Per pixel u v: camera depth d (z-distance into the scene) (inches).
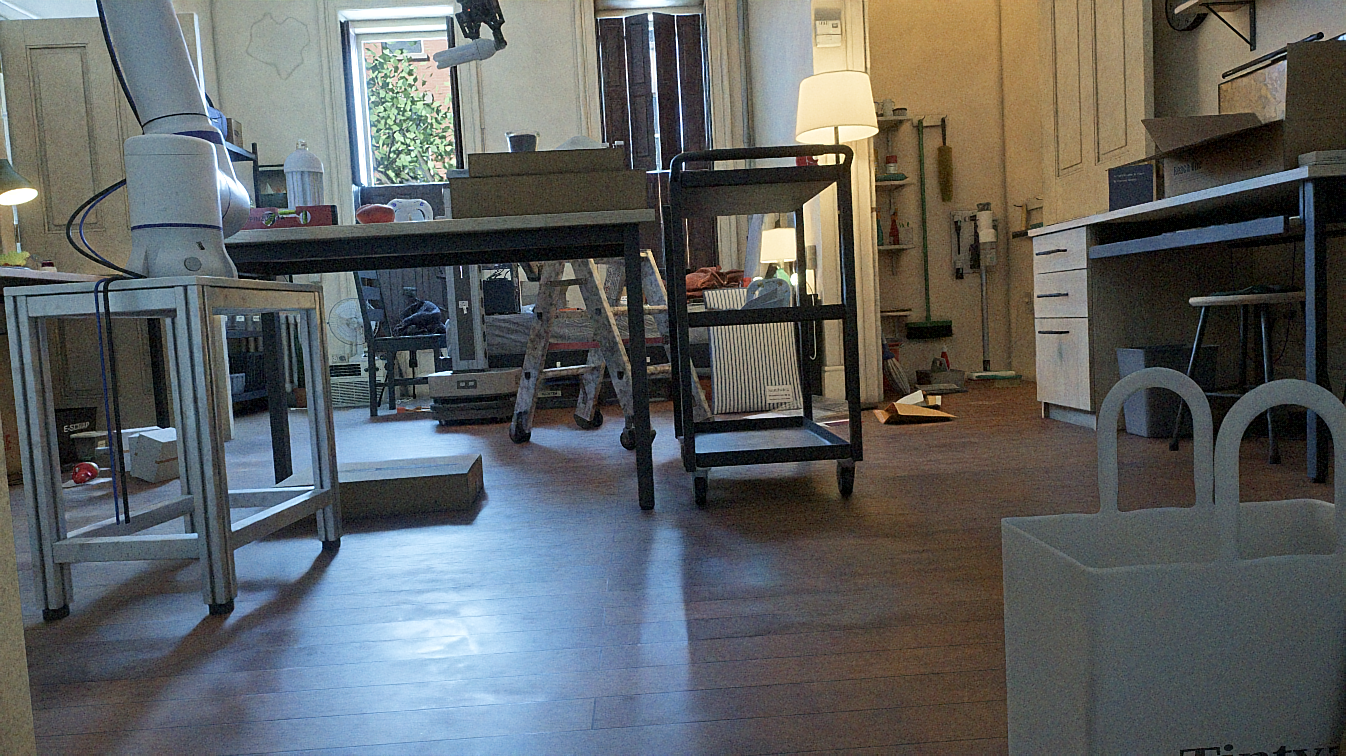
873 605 53.57
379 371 229.31
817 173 81.19
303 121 242.50
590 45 243.64
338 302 231.38
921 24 198.43
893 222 196.89
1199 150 91.14
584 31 243.05
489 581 63.27
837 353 168.64
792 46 184.40
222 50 240.53
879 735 37.26
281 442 101.39
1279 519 27.79
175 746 39.94
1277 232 80.95
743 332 164.53
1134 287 116.36
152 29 69.56
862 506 80.48
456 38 241.83
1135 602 22.01
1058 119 161.75
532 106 244.53
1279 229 80.67
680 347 81.72
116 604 62.78
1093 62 146.96
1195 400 27.47
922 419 136.87
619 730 39.06
